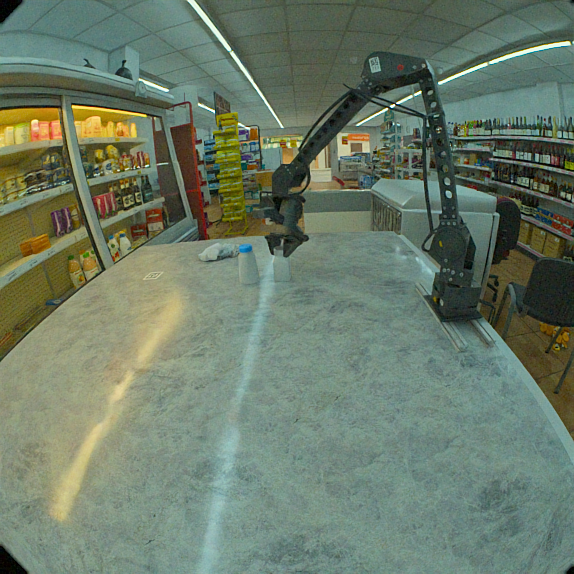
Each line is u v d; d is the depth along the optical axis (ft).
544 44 3.194
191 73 9.321
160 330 1.943
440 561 0.501
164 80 9.298
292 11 5.144
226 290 2.498
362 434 1.101
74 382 1.371
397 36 6.448
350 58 9.016
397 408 1.209
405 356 1.546
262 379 1.473
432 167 19.163
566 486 0.521
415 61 1.195
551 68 4.584
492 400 1.122
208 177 14.977
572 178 6.465
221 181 12.970
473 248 1.694
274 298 2.309
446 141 1.396
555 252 7.699
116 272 3.186
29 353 1.591
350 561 0.584
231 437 1.122
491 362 1.371
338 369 1.509
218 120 12.289
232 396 1.360
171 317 2.111
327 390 1.372
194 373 1.522
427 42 6.478
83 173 3.265
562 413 2.945
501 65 6.486
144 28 4.440
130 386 1.396
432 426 1.074
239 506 0.809
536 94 7.190
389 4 4.393
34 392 1.215
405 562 0.539
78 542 0.477
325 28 6.323
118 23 3.652
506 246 5.937
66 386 1.326
